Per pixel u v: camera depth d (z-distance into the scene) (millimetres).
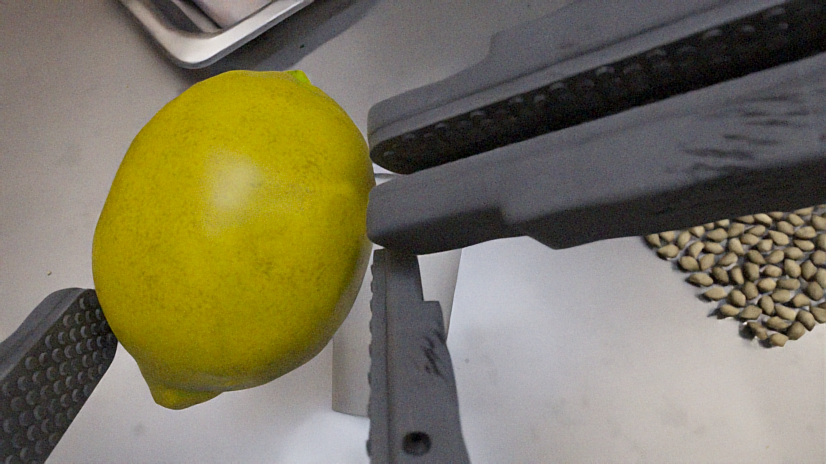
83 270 371
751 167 79
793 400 362
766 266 387
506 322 372
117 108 417
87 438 334
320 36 451
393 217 116
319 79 436
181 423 339
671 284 388
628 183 89
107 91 422
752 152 79
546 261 389
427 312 118
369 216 121
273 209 131
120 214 134
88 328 149
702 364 368
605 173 91
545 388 358
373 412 94
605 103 108
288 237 132
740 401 361
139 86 425
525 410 352
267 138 135
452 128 118
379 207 119
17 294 363
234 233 128
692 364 368
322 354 358
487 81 109
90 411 339
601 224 102
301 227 134
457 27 461
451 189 109
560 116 112
